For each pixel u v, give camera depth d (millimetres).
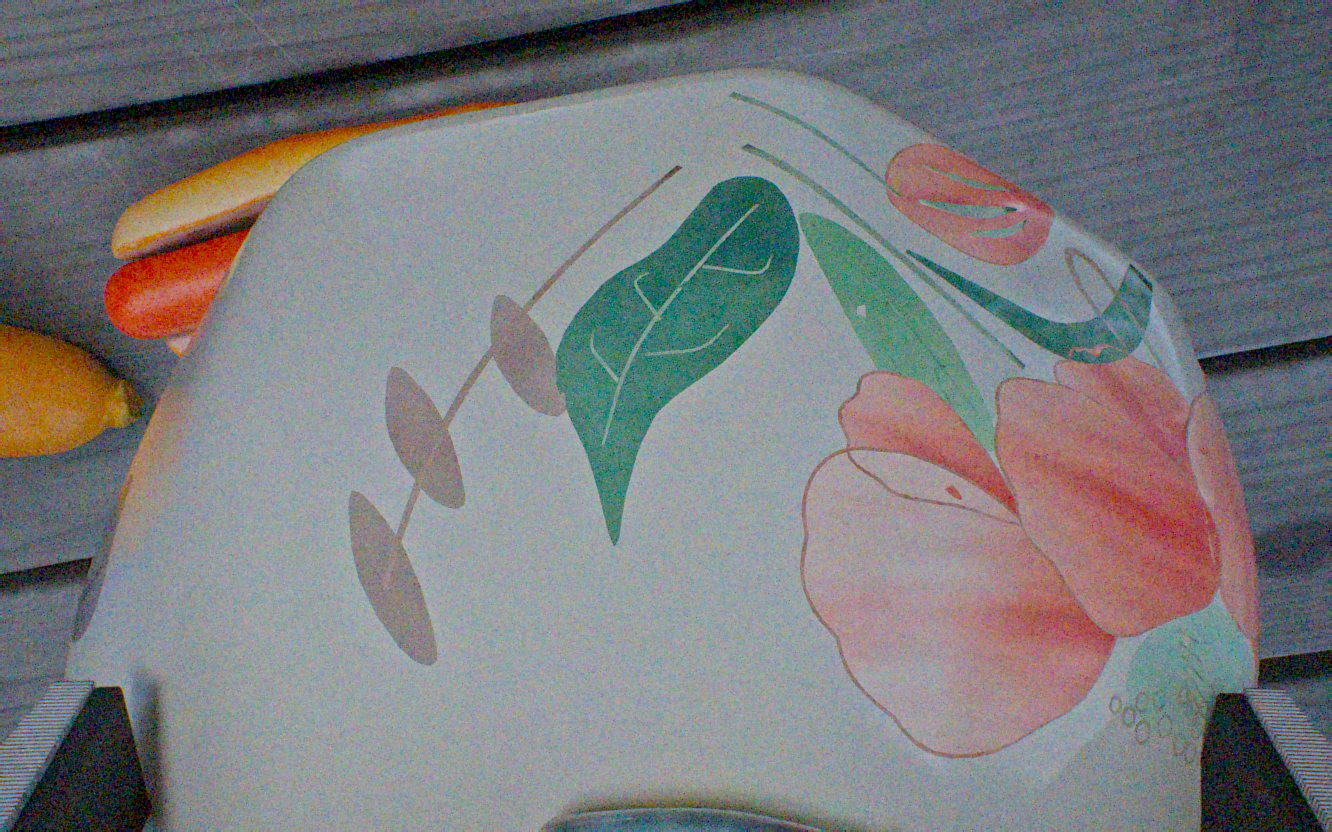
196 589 104
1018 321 112
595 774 89
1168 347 126
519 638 94
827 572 93
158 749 108
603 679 92
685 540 93
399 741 93
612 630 92
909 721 93
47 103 322
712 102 118
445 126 125
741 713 90
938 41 322
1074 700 100
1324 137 340
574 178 114
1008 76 327
